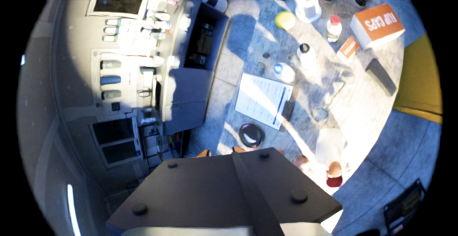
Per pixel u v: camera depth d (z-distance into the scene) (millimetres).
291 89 490
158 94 1808
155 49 1528
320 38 365
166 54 1255
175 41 1181
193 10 1103
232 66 1759
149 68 1606
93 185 1211
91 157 1204
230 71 1796
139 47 1334
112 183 1680
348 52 274
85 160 1095
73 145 869
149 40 1382
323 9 312
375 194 546
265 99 579
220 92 1986
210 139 2325
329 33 278
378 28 135
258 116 616
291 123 514
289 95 500
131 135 4065
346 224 737
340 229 779
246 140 676
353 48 256
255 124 638
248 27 1476
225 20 1573
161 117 1559
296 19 408
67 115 730
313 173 455
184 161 68
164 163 65
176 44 1210
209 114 2237
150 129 2118
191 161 68
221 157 71
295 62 461
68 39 416
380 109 238
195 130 2624
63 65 495
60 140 548
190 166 62
